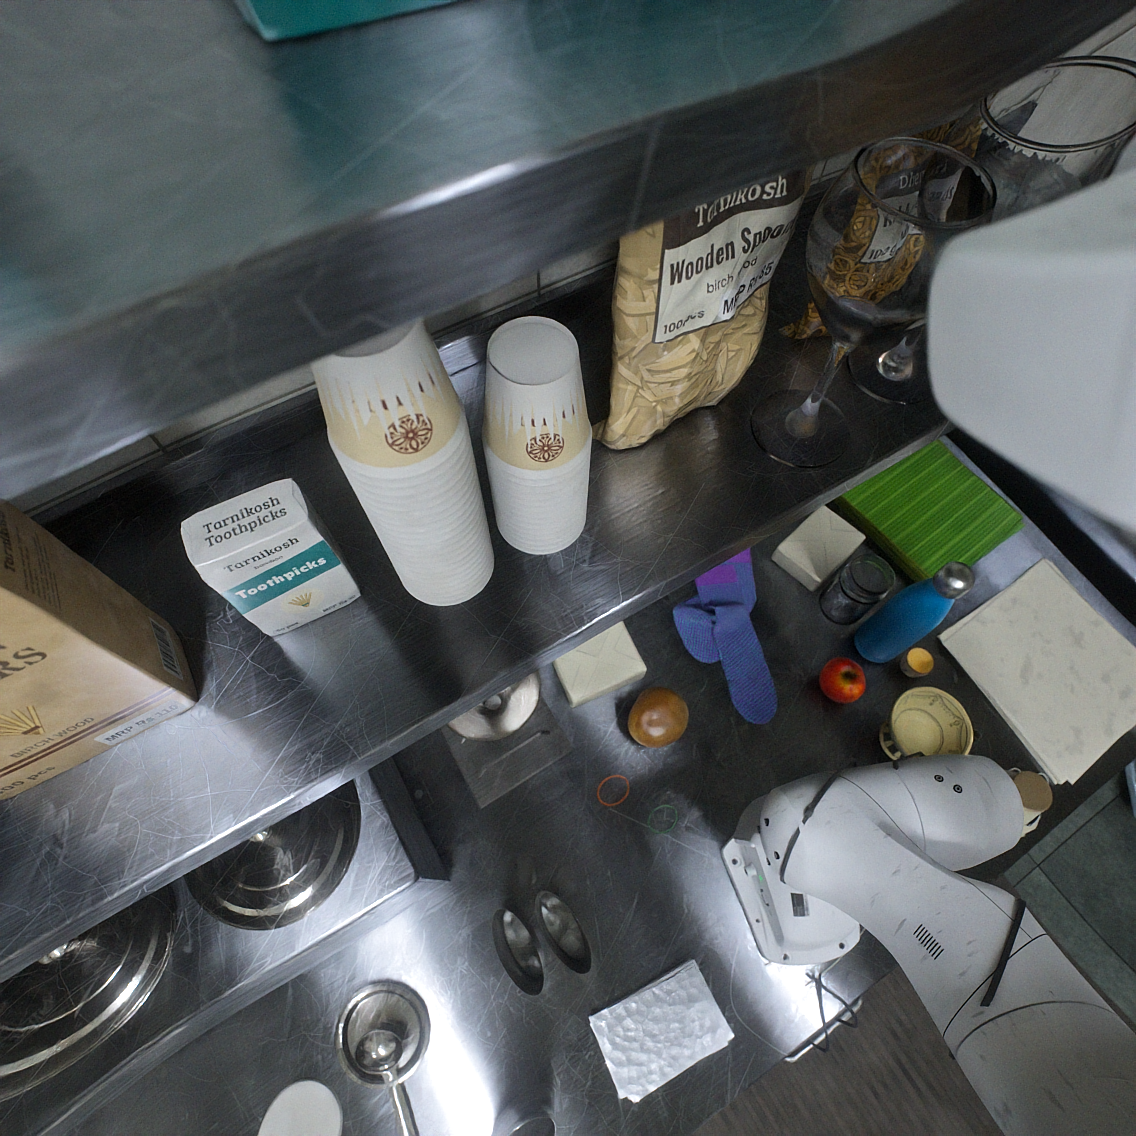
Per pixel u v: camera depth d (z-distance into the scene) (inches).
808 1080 58.55
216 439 17.58
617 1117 30.88
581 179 5.79
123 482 16.93
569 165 5.60
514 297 20.01
